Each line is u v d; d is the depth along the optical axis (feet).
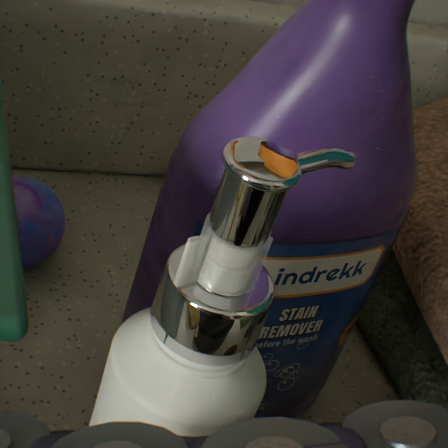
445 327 1.164
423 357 1.299
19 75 1.387
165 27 1.402
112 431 0.464
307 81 0.932
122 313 1.322
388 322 1.353
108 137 1.498
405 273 1.274
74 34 1.369
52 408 1.166
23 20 1.334
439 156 1.324
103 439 0.458
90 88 1.433
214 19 1.416
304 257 1.021
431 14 1.599
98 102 1.452
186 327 0.790
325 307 1.095
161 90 1.470
